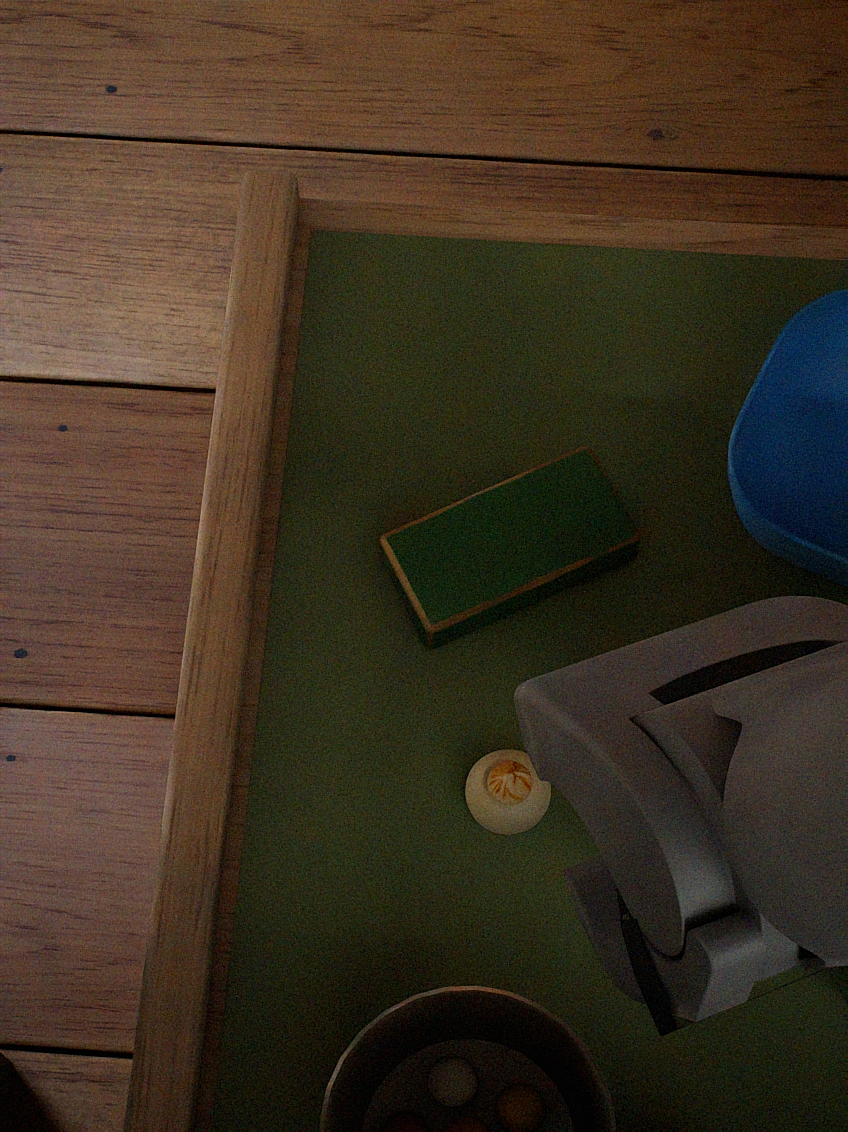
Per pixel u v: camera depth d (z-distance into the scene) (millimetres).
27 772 1357
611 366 827
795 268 841
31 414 1446
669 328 833
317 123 1523
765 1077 731
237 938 751
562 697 553
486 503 786
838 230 848
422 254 846
